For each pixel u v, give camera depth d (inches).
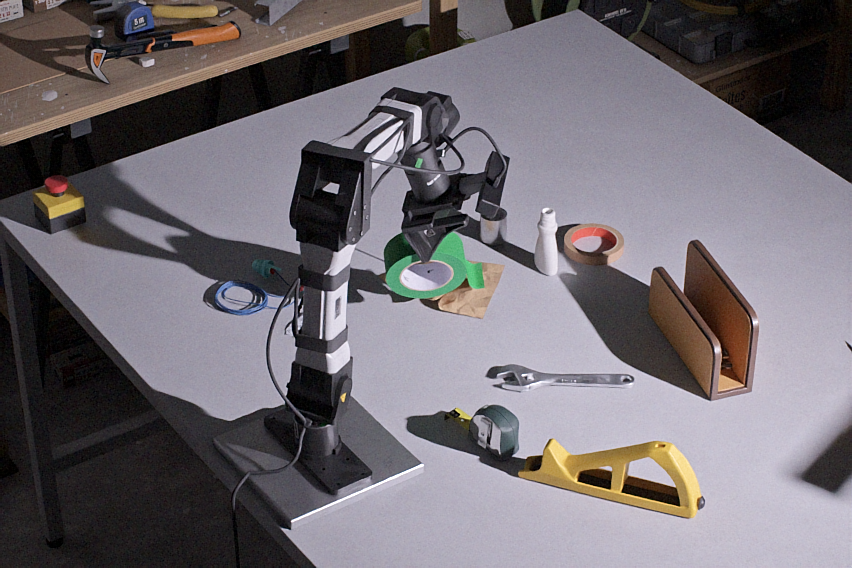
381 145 109.11
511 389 122.33
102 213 138.45
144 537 157.73
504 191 140.56
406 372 124.01
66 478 163.43
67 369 172.04
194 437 119.11
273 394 122.26
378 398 121.94
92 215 138.25
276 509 113.22
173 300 130.14
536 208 138.82
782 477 115.84
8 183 179.84
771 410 120.86
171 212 138.51
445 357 125.23
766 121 208.44
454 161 143.76
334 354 112.81
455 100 150.74
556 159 143.97
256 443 117.46
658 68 154.78
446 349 125.89
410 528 112.51
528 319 128.42
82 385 173.40
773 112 210.81
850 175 200.80
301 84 168.83
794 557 110.32
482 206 117.33
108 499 161.37
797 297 130.30
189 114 187.80
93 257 134.12
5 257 140.79
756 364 124.55
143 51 156.21
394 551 110.98
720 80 203.85
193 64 157.97
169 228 136.91
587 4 189.38
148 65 157.74
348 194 108.28
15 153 178.71
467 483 115.61
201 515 159.88
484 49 157.15
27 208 139.01
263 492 114.03
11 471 163.91
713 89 203.86
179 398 121.93
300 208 109.36
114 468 164.49
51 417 169.83
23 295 142.96
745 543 111.31
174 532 158.23
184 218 137.90
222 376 123.69
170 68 157.48
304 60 167.85
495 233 134.60
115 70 157.30
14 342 145.76
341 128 147.48
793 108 210.32
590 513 113.47
